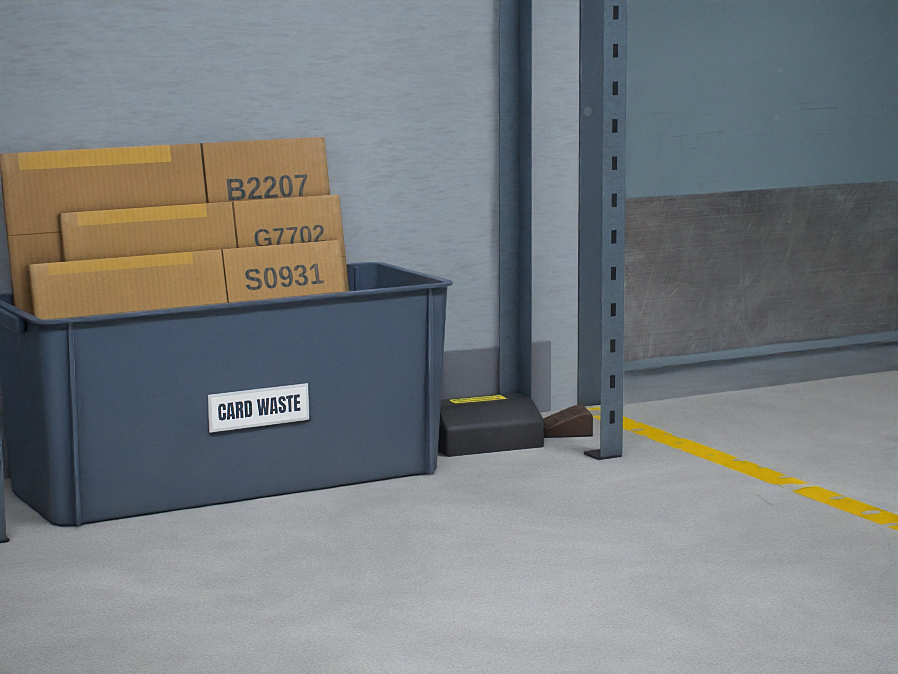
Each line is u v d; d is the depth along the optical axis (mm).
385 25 2745
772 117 3259
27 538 2311
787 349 3352
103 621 2011
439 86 2800
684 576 2150
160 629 1985
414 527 2348
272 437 2470
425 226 2826
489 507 2435
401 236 2810
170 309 2360
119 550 2261
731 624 1989
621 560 2210
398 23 2754
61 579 2152
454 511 2417
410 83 2778
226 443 2439
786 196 3297
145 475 2393
